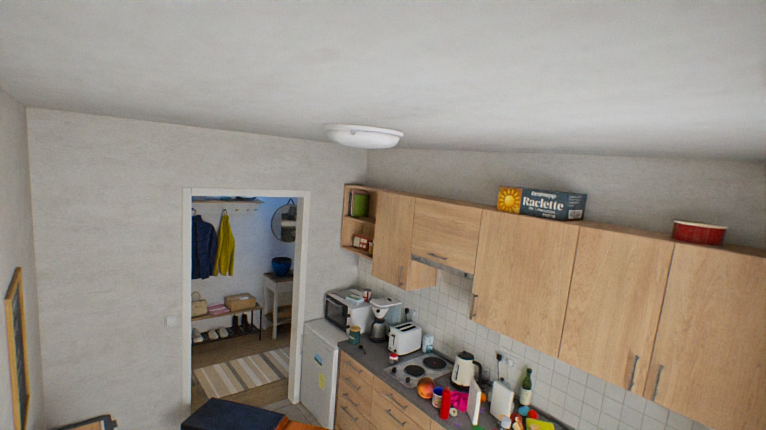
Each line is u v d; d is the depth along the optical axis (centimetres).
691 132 102.1
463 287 294.1
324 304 381.8
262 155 316.6
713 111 73.5
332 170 360.6
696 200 183.9
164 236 281.7
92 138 245.8
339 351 329.2
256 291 521.7
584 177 223.3
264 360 452.9
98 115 245.6
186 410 312.7
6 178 138.6
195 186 288.9
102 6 45.0
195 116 190.2
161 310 289.2
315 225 359.6
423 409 243.8
